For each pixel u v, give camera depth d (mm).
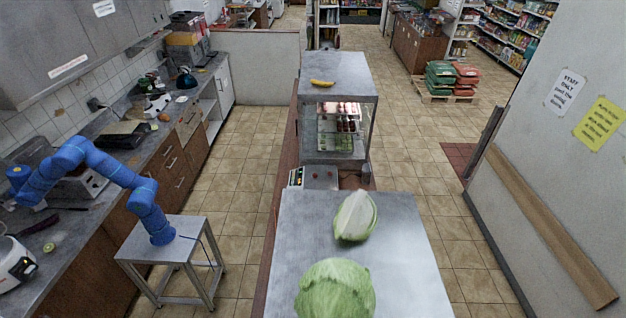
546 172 2028
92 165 1431
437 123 4417
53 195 1855
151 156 2304
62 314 1551
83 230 1689
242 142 3947
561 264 1887
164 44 3633
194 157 3189
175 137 2749
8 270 1341
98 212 1798
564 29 1904
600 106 1647
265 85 4553
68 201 1867
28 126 1948
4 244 1374
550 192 1990
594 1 1692
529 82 2211
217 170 3478
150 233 1724
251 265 2492
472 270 2478
